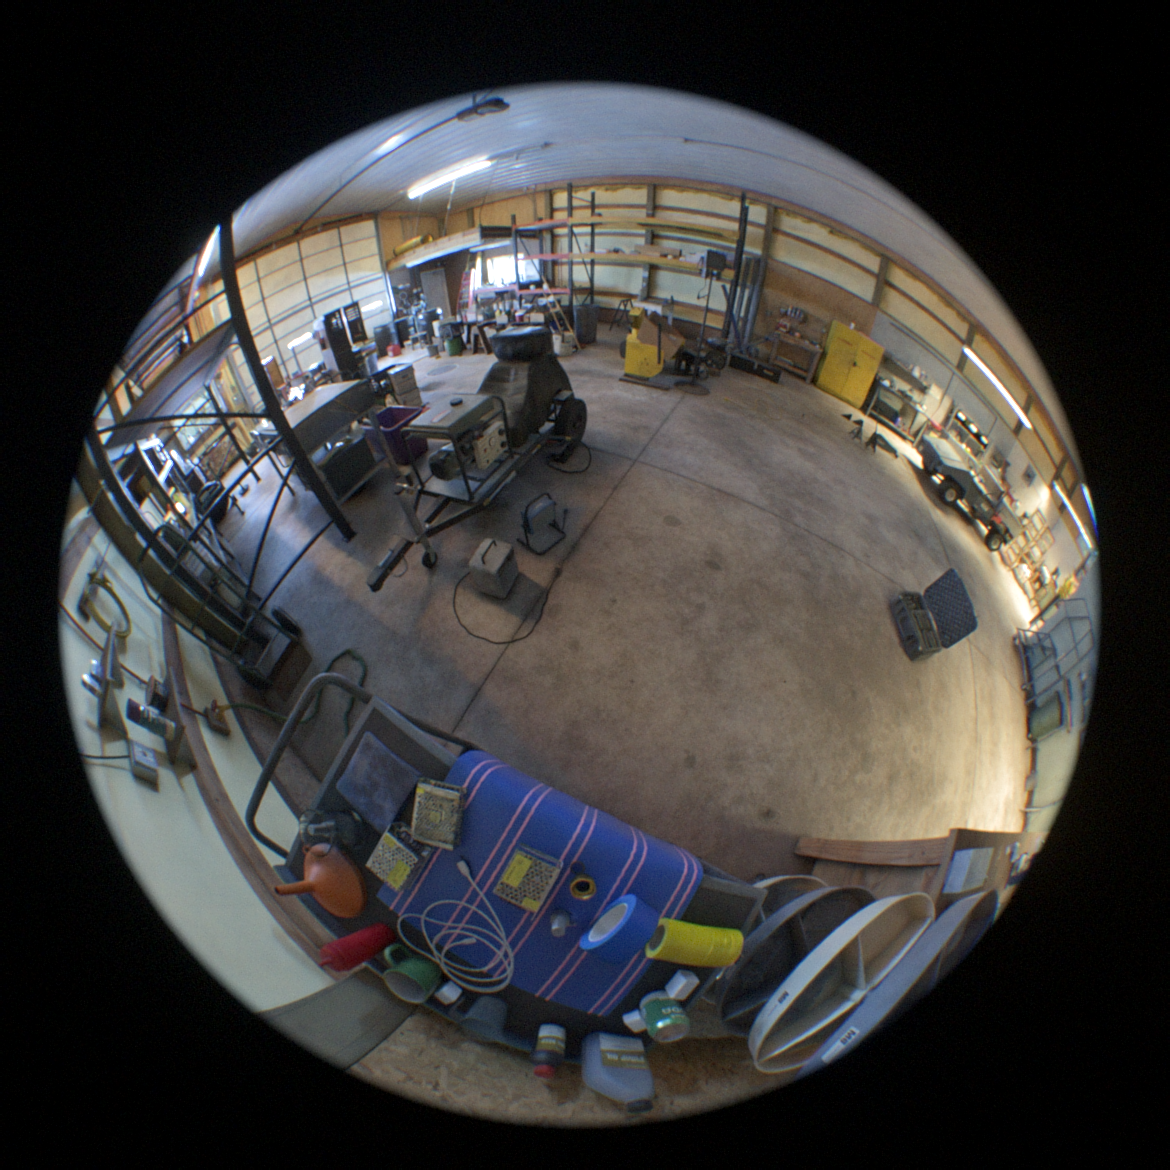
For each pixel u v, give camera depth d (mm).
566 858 411
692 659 1503
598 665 1493
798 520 2053
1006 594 1753
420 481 1753
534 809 457
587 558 1823
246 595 1266
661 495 2122
